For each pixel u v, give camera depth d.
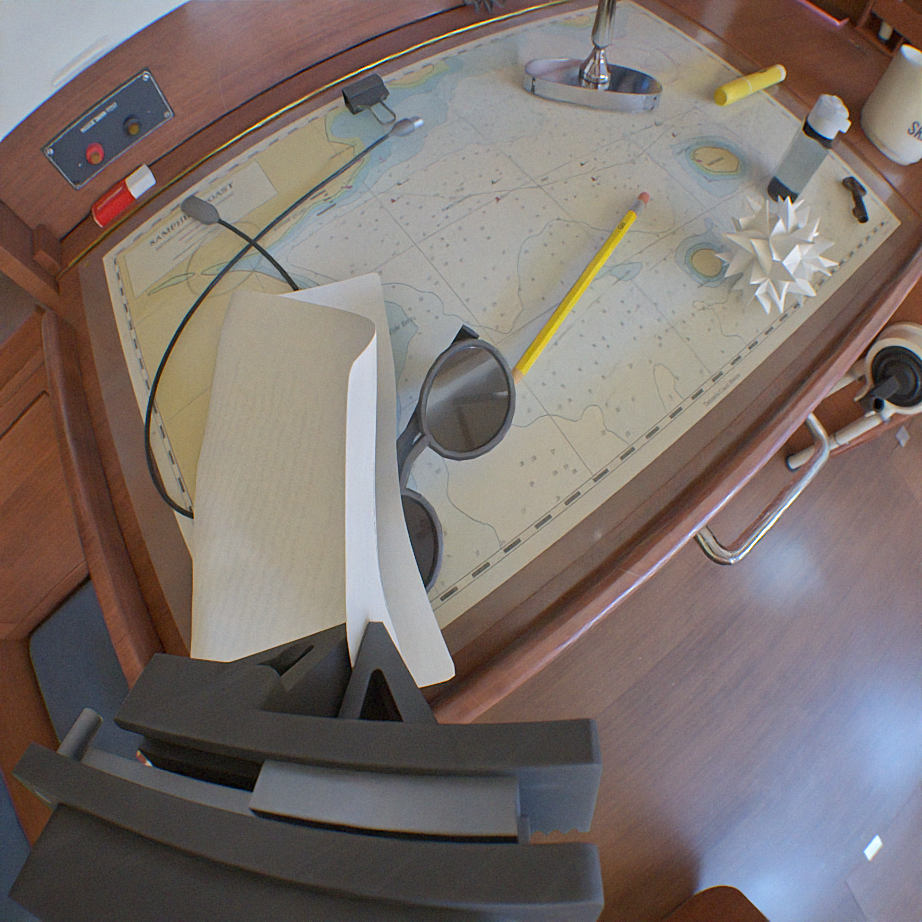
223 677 0.071
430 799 0.053
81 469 0.210
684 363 0.235
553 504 0.218
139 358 0.253
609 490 0.219
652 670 0.937
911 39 0.307
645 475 0.221
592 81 0.278
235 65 0.286
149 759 0.069
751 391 0.230
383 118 0.299
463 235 0.263
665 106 0.297
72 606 0.551
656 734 0.898
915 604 0.917
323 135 0.297
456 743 0.058
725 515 1.018
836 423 0.868
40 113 0.207
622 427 0.227
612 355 0.238
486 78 0.309
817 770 0.835
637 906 0.786
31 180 0.238
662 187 0.271
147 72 0.242
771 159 0.281
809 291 0.208
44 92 0.178
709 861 0.802
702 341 0.238
